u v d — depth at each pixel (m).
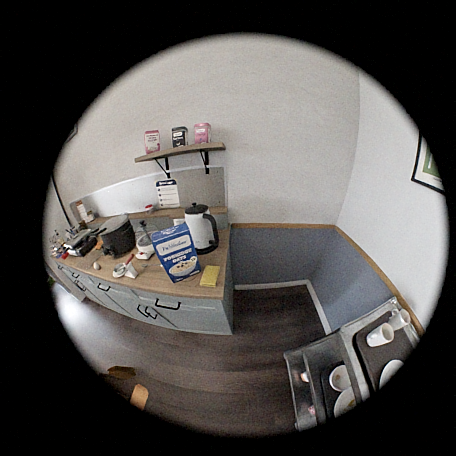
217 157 0.639
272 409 0.355
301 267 1.243
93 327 0.556
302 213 0.879
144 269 0.476
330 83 0.316
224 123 0.524
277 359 0.735
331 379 0.269
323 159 0.647
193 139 0.560
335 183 0.740
